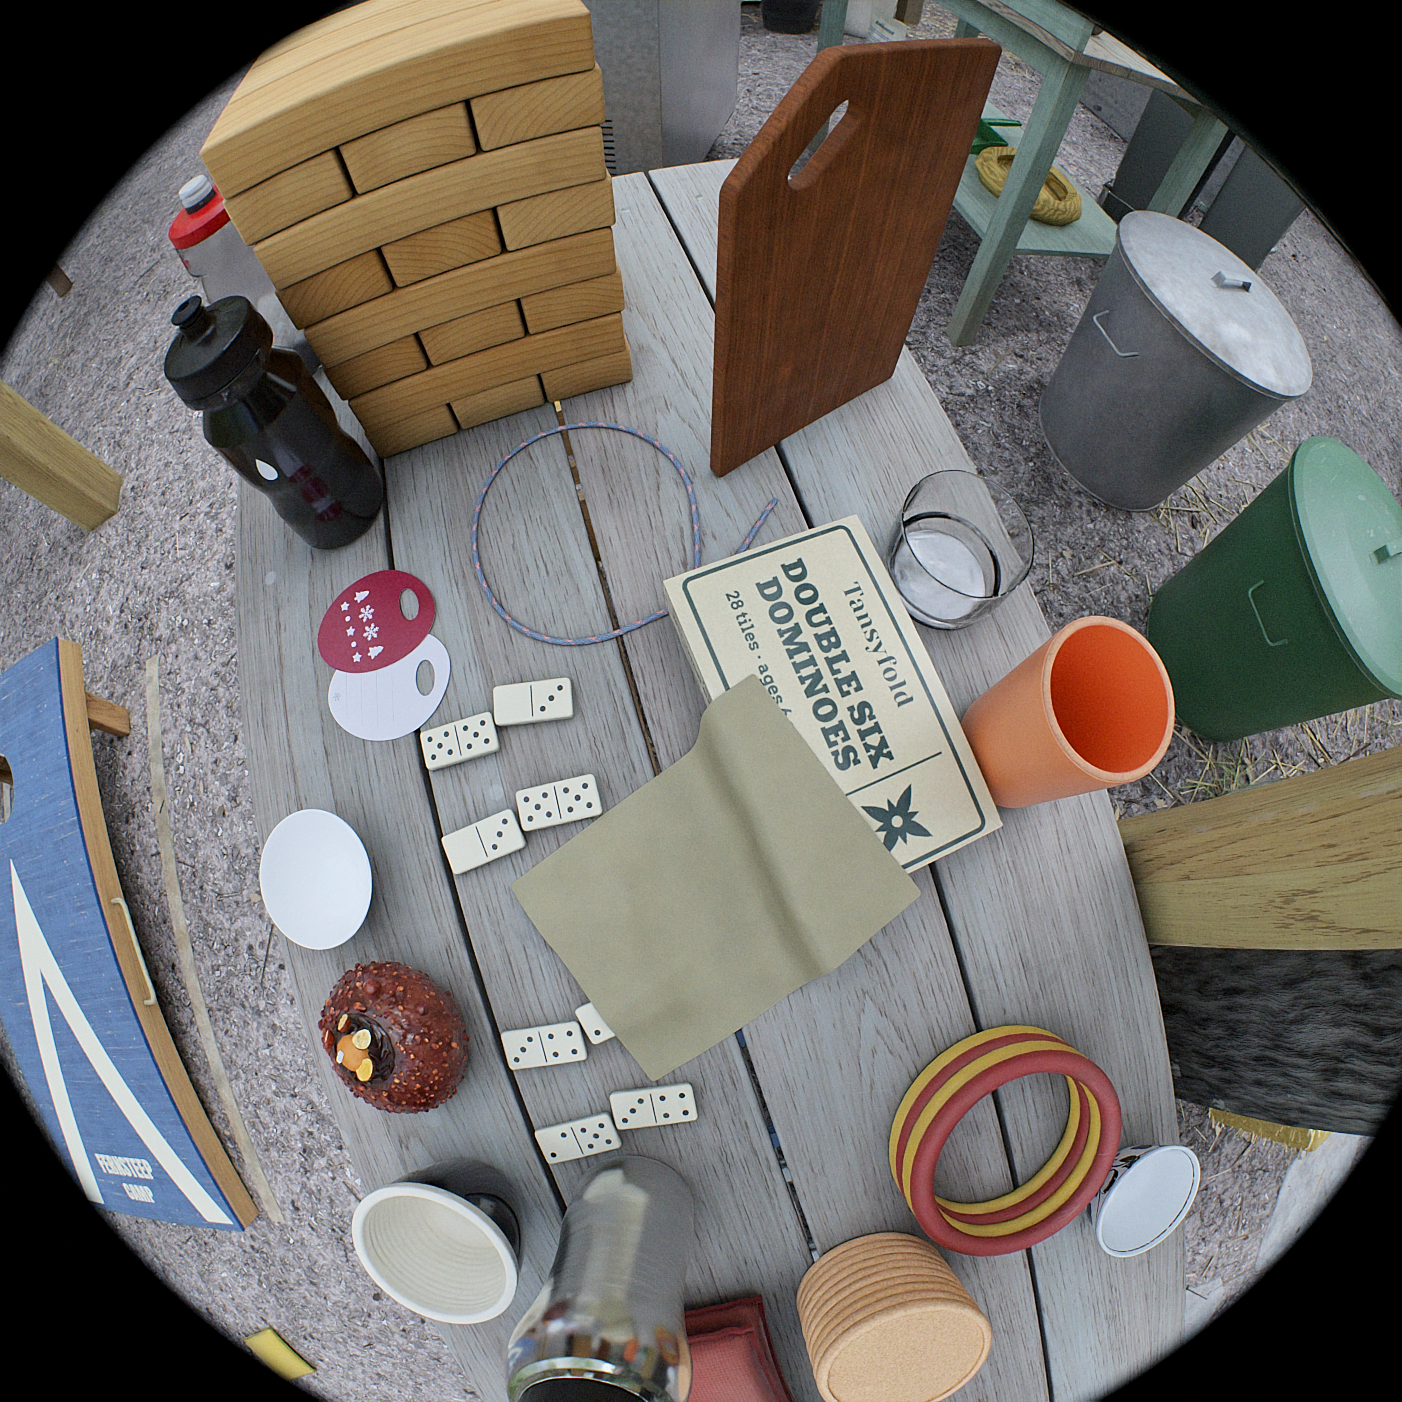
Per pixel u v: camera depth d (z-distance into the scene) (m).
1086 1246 0.337
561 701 0.417
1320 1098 0.300
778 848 0.359
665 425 0.474
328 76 0.181
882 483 0.466
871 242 0.316
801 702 0.378
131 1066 0.861
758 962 0.391
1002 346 1.430
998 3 0.628
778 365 0.380
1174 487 1.210
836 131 0.232
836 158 0.240
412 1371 0.858
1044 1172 0.347
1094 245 1.144
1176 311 0.808
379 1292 0.915
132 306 1.525
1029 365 1.420
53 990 0.852
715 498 0.460
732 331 0.323
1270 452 1.412
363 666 0.427
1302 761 1.200
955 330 1.384
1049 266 1.526
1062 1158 0.346
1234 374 0.801
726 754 0.374
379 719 0.420
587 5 0.779
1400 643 0.669
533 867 0.402
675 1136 0.365
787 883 0.356
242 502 0.460
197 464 1.336
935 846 0.361
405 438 0.453
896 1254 0.313
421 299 0.336
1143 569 1.298
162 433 1.366
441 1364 0.872
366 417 0.411
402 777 0.412
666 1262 0.250
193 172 1.767
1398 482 1.448
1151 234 0.848
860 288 0.353
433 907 0.394
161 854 1.113
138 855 1.114
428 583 0.444
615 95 1.012
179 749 1.171
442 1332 0.316
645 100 1.020
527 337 0.404
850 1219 0.351
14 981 0.839
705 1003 0.385
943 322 1.441
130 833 1.121
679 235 0.535
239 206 0.217
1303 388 0.797
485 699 0.426
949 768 0.371
